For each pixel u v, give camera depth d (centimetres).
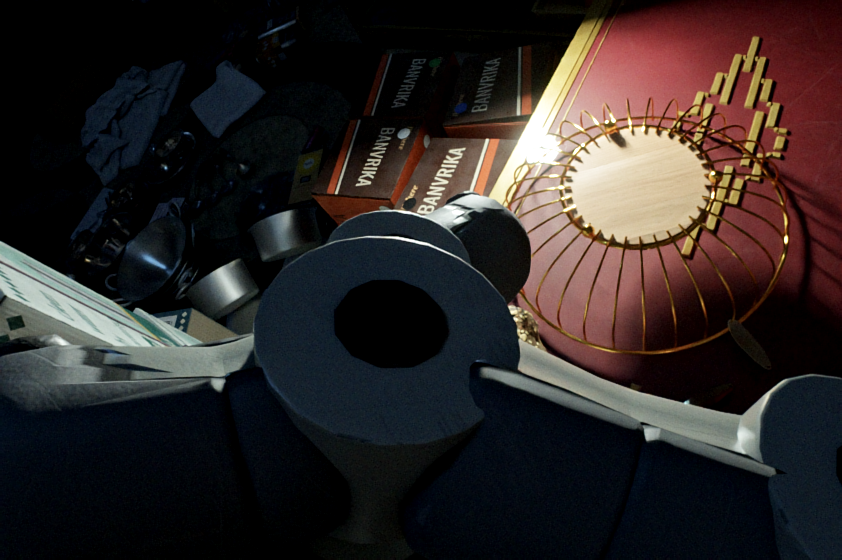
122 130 239.9
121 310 64.9
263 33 214.0
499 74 94.3
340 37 205.6
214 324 113.1
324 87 192.3
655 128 49.5
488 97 92.6
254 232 128.3
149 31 302.4
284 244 125.3
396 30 173.5
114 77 289.4
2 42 385.5
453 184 85.5
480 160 85.2
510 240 10.0
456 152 89.1
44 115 260.4
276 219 125.0
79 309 45.7
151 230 164.8
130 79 246.8
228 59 236.6
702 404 42.3
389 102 103.6
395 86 105.3
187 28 277.9
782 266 44.8
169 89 244.4
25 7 335.5
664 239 43.8
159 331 68.7
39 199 253.7
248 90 209.7
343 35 205.4
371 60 188.9
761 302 44.2
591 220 47.5
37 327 35.5
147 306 155.8
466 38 160.3
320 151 157.7
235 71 209.7
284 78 207.1
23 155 295.2
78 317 41.9
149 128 231.9
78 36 260.1
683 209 44.3
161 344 58.4
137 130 235.3
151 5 278.9
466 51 170.4
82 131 243.4
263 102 204.5
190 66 250.6
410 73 105.5
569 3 145.6
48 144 284.8
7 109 360.9
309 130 182.8
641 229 45.1
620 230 45.9
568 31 139.8
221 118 203.2
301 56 210.3
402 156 95.1
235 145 197.6
